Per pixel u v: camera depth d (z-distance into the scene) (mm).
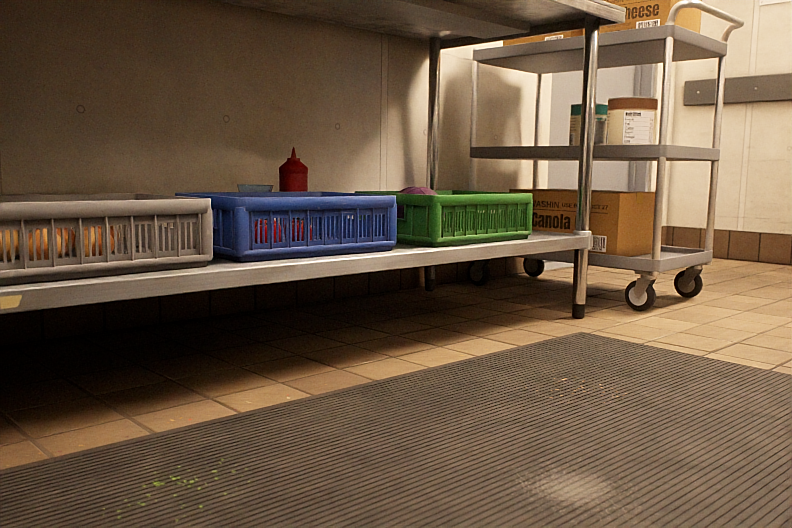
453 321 2091
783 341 1902
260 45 2110
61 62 1737
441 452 1102
